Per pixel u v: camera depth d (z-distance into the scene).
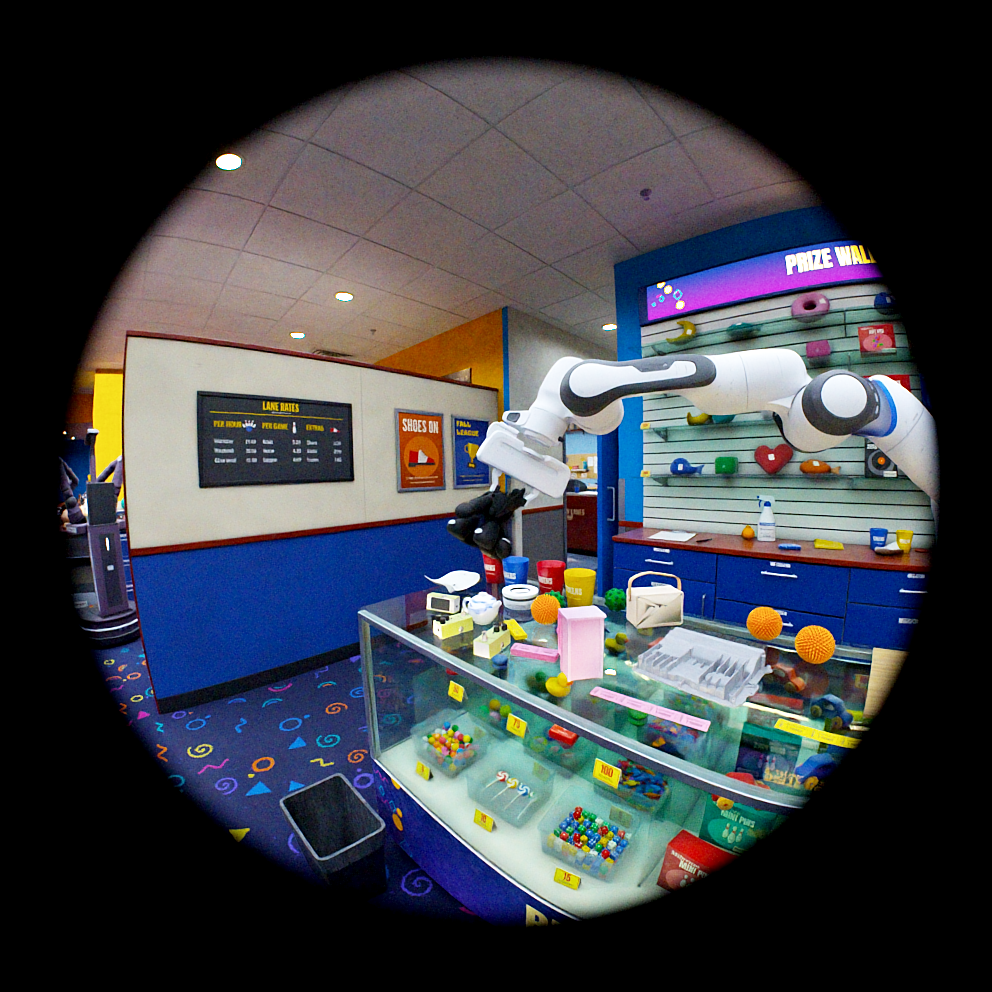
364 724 1.907
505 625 0.877
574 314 3.776
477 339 3.851
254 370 2.180
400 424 2.921
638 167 1.754
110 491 2.588
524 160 1.735
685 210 2.091
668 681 0.683
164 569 1.861
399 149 1.625
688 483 2.477
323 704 2.072
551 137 1.578
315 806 1.109
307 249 2.433
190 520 1.962
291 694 2.155
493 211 2.155
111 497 2.596
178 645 1.898
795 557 1.694
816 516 1.975
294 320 3.649
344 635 2.629
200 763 1.480
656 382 0.619
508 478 3.653
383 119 1.425
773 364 0.591
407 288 3.134
